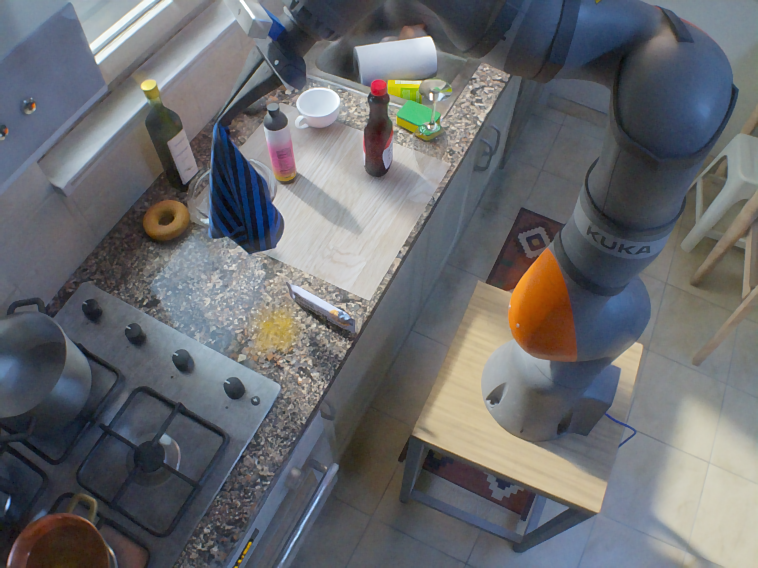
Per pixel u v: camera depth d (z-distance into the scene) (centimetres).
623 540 177.7
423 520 181.9
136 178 128.8
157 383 108.1
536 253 234.4
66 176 106.7
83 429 101.4
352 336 114.3
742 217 188.8
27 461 97.9
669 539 177.3
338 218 128.8
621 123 58.9
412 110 141.8
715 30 209.4
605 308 87.3
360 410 177.0
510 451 119.6
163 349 111.7
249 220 90.1
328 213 129.5
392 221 128.5
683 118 54.6
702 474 188.2
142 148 126.6
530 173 257.2
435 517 182.4
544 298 86.5
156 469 97.5
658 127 55.8
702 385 205.3
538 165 259.8
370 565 174.7
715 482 186.6
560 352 91.1
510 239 238.2
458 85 152.0
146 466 97.4
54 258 114.6
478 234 239.5
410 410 201.0
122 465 99.8
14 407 100.0
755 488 185.0
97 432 102.8
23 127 47.3
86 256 123.7
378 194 132.4
